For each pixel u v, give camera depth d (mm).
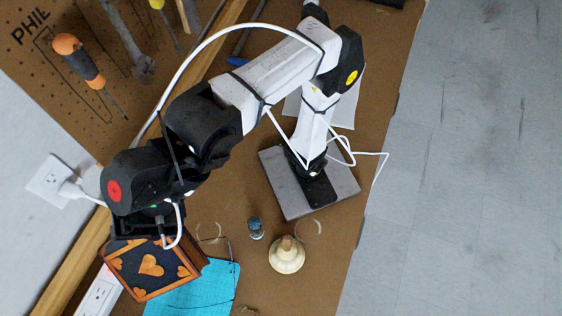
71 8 580
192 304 785
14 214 629
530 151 1979
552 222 1804
